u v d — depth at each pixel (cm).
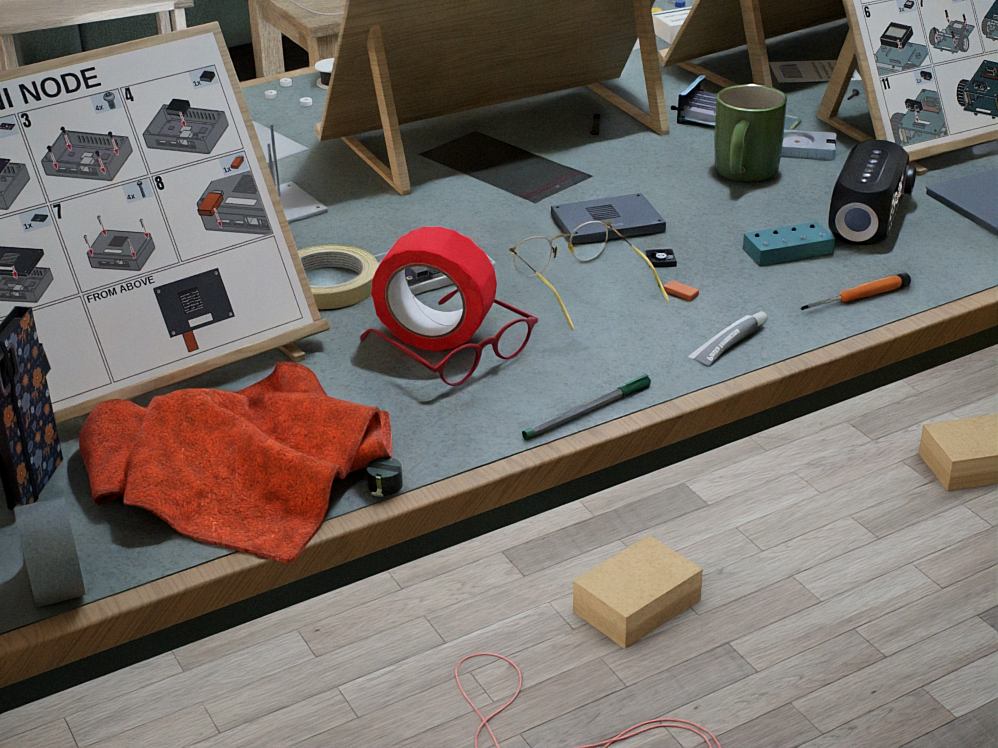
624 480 150.1
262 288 151.5
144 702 216.6
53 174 142.8
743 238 169.1
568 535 246.5
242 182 151.5
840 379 151.8
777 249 165.8
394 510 130.9
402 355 152.2
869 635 225.1
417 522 132.0
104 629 120.4
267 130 200.4
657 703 214.3
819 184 183.2
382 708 214.6
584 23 195.8
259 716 213.8
